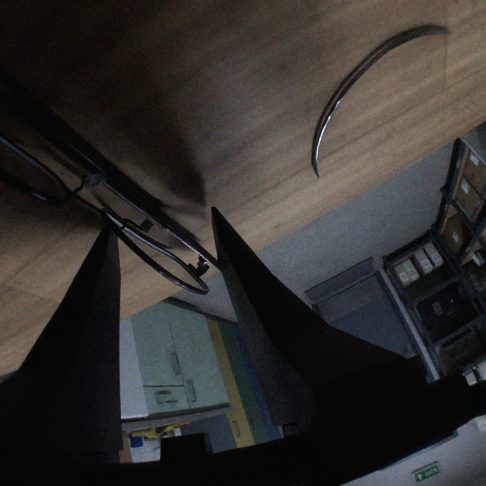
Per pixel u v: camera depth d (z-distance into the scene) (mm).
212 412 1764
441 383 73
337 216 2018
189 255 147
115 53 65
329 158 120
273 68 81
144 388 1419
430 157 1792
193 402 1694
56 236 108
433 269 2866
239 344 2891
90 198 99
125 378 1282
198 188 112
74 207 100
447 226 2502
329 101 96
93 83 69
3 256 106
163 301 2153
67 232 108
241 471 61
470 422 2189
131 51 66
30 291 131
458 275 2566
